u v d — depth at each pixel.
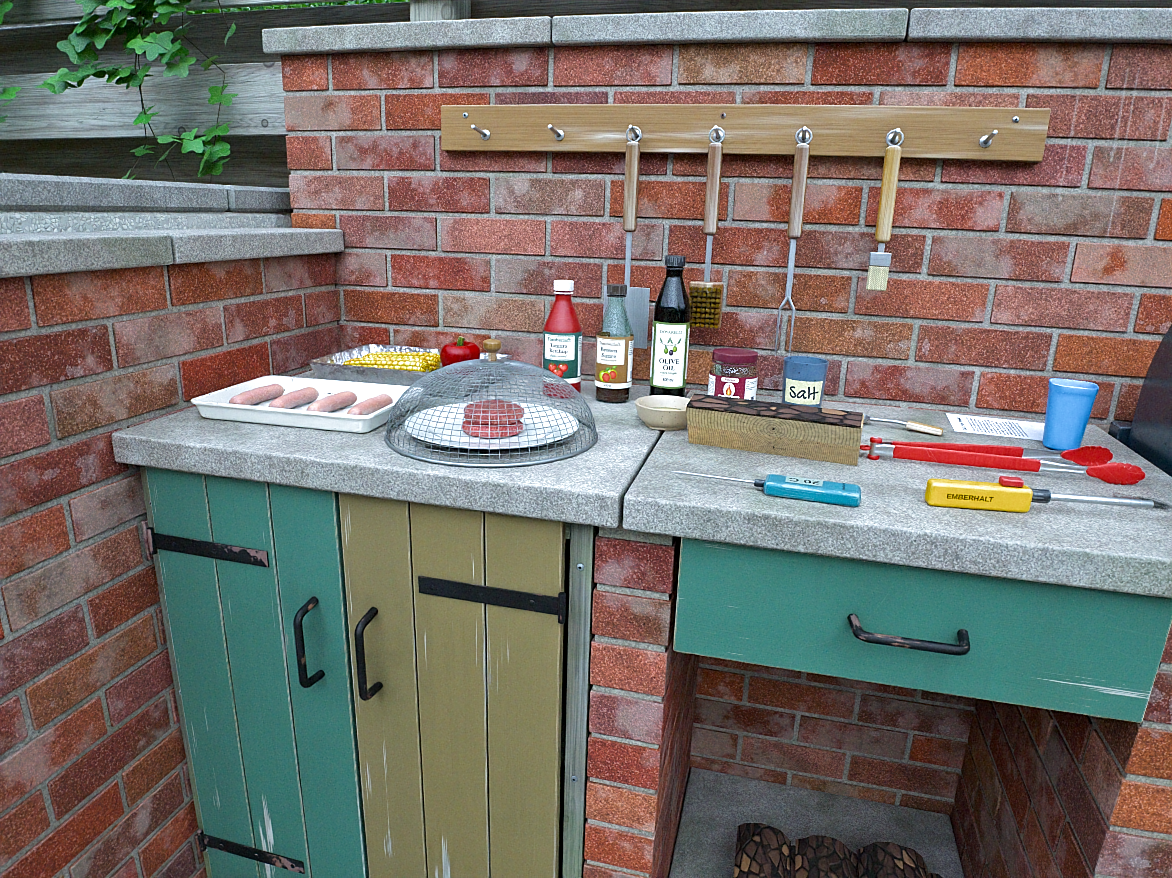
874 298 1.305
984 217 1.227
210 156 1.560
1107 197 1.175
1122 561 0.754
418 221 1.474
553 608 0.957
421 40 1.355
